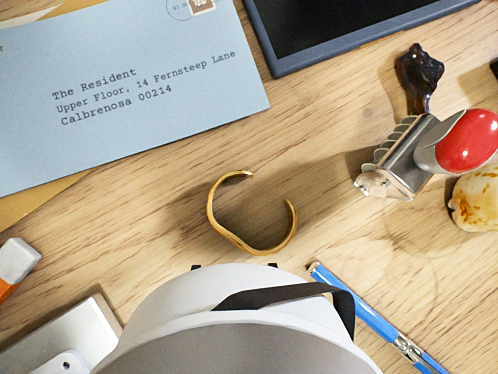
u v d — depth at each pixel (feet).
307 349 0.198
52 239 0.773
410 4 0.837
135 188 0.793
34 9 0.807
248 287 0.329
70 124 0.770
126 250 0.782
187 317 0.220
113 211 0.786
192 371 0.174
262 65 0.834
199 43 0.797
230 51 0.798
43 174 0.757
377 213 0.827
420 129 0.641
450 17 0.875
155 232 0.789
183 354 0.187
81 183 0.786
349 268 0.813
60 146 0.764
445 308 0.822
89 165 0.766
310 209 0.817
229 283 0.334
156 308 0.324
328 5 0.823
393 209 0.830
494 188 0.723
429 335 0.815
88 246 0.777
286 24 0.813
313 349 0.200
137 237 0.786
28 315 0.759
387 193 0.724
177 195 0.798
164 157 0.803
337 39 0.820
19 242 0.744
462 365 0.815
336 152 0.831
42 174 0.756
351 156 0.833
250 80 0.796
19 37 0.774
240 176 0.803
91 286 0.772
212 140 0.813
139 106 0.783
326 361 0.194
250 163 0.815
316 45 0.815
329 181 0.825
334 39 0.819
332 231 0.817
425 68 0.818
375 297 0.813
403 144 0.643
